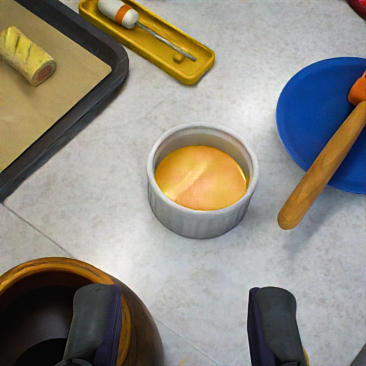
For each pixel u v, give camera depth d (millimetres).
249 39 902
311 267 781
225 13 916
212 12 916
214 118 851
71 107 840
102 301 267
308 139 837
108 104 850
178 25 904
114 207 796
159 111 850
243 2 925
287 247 789
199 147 812
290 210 764
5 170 804
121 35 876
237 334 745
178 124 845
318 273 778
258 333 258
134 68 873
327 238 796
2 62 859
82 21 874
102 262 769
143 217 793
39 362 715
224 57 888
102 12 891
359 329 755
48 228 781
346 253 790
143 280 763
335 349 745
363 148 839
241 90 869
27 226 780
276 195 814
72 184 804
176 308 753
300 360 249
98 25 887
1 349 711
